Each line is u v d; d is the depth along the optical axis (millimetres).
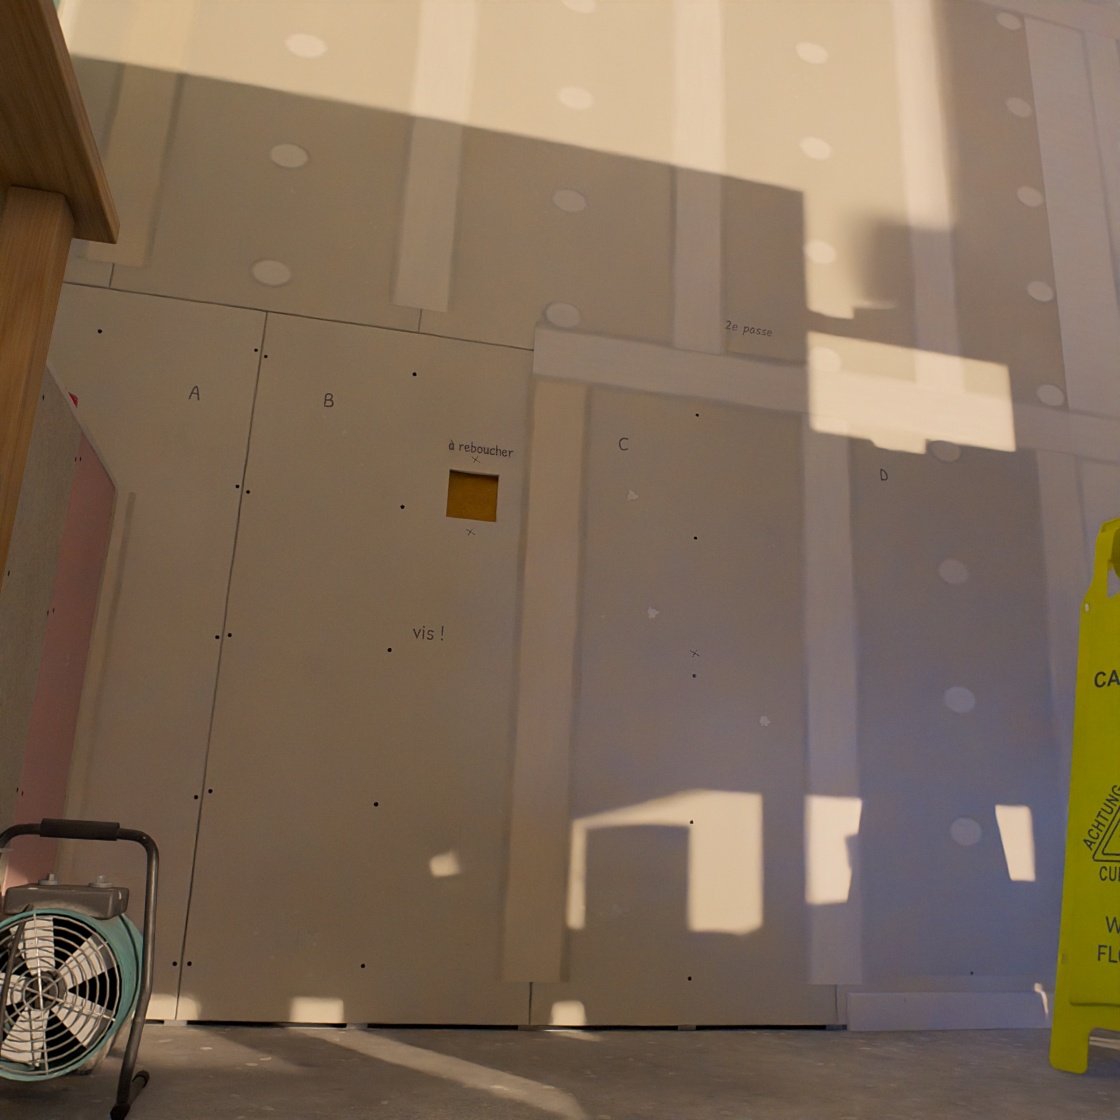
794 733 2040
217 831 1745
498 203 2185
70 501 1529
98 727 1740
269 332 1993
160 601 1817
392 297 2071
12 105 738
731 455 2164
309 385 1983
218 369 1948
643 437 2126
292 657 1847
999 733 2150
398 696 1875
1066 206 2581
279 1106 1221
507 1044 1667
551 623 1978
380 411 2004
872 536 2197
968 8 2682
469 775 1869
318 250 2059
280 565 1883
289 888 1748
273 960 1714
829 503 2191
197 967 1684
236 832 1751
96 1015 1156
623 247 2231
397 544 1946
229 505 1890
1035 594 2260
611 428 2114
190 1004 1667
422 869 1808
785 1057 1652
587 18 2368
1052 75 2693
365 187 2120
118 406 1885
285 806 1780
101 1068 1348
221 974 1689
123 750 1741
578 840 1886
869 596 2158
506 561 1988
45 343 839
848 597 2145
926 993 1961
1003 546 2271
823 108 2469
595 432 2103
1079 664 1839
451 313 2094
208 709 1792
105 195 859
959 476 2290
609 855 1892
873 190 2440
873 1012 1925
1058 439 2383
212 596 1841
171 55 2091
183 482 1879
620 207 2256
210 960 1691
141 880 1696
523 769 1895
